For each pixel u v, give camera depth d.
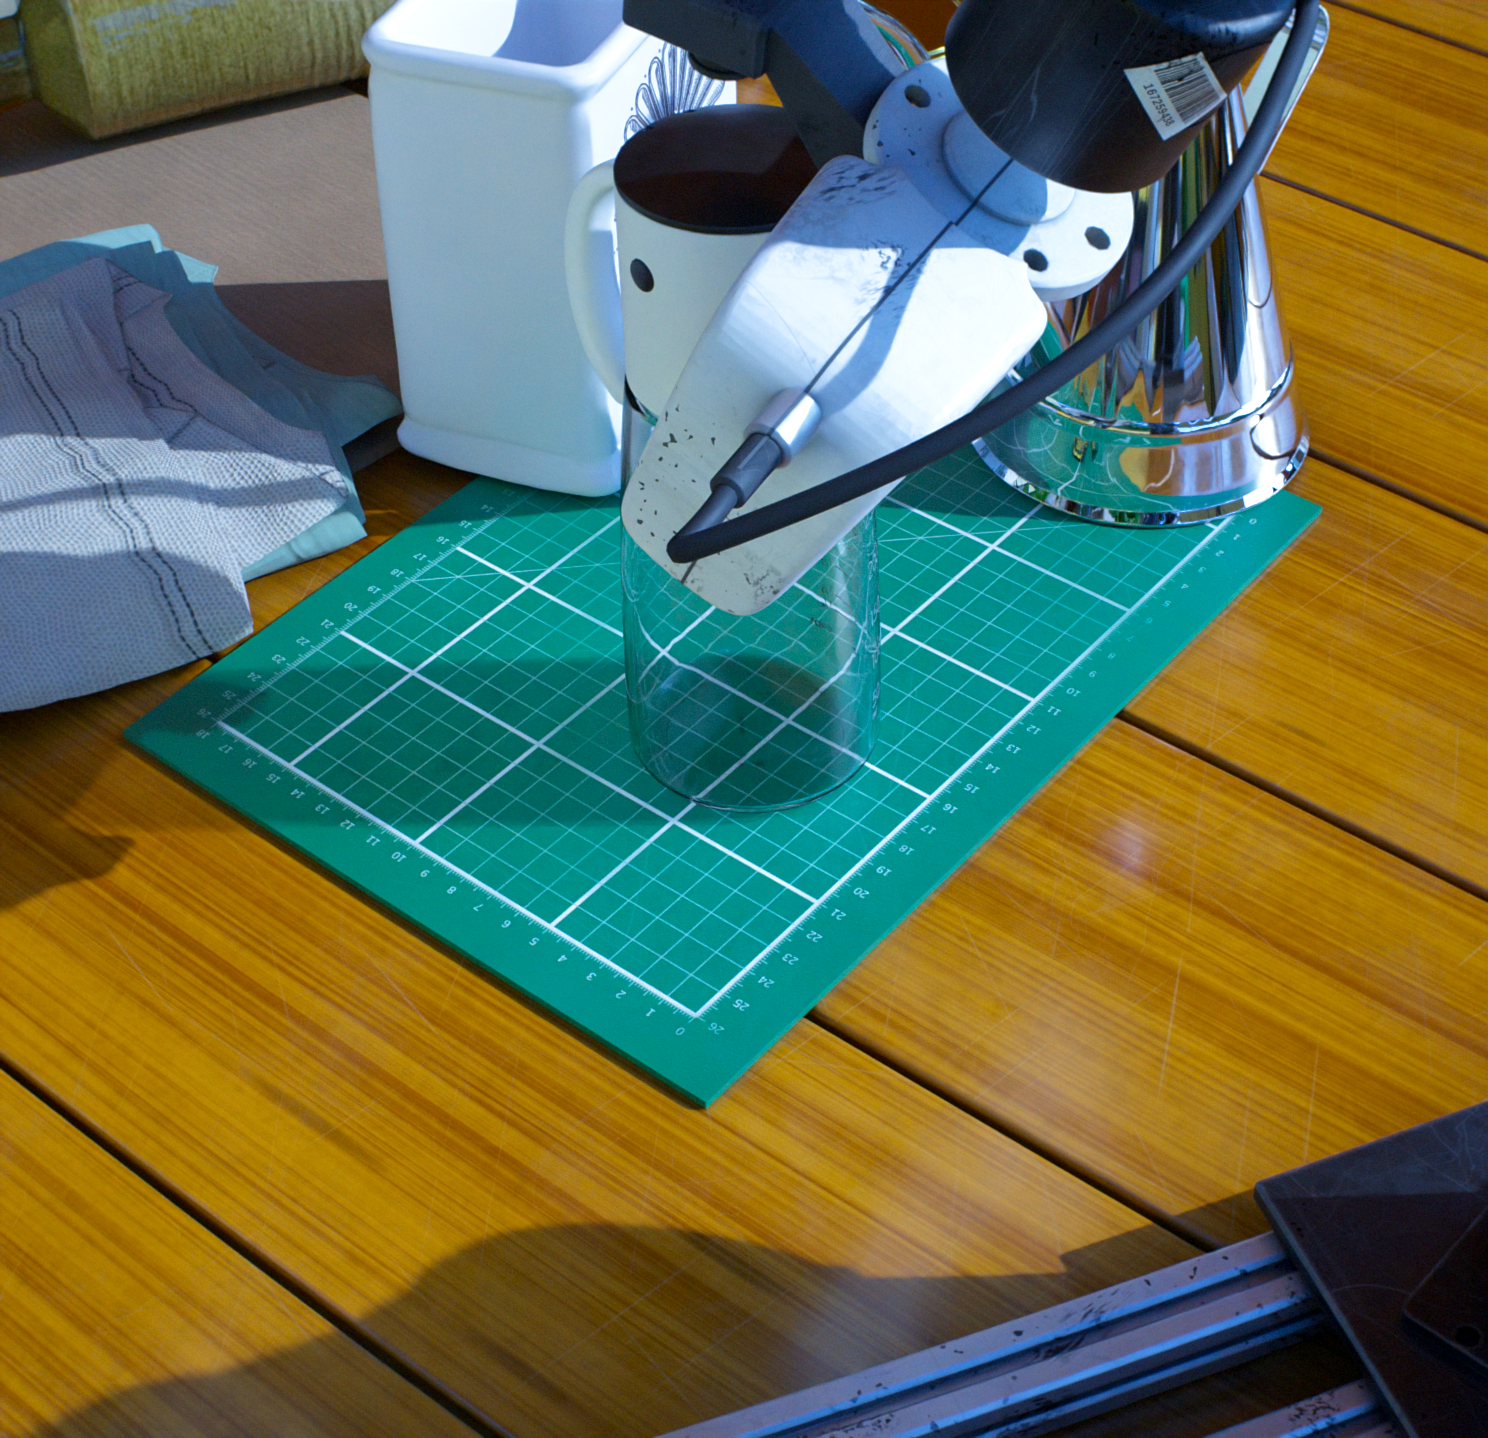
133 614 0.769
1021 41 0.509
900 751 0.735
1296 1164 0.627
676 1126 0.643
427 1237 0.620
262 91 0.997
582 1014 0.667
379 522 0.824
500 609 0.786
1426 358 0.873
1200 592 0.782
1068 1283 0.604
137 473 0.794
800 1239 0.617
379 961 0.687
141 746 0.749
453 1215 0.625
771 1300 0.604
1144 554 0.796
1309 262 0.918
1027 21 0.505
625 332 0.640
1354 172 0.964
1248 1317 0.572
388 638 0.778
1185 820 0.715
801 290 0.518
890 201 0.537
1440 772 0.726
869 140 0.559
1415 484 0.822
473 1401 0.586
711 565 0.549
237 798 0.730
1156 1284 0.579
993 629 0.772
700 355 0.518
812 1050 0.660
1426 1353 0.554
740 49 0.560
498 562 0.803
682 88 0.793
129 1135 0.645
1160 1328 0.570
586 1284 0.609
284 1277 0.615
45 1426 0.582
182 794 0.736
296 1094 0.654
